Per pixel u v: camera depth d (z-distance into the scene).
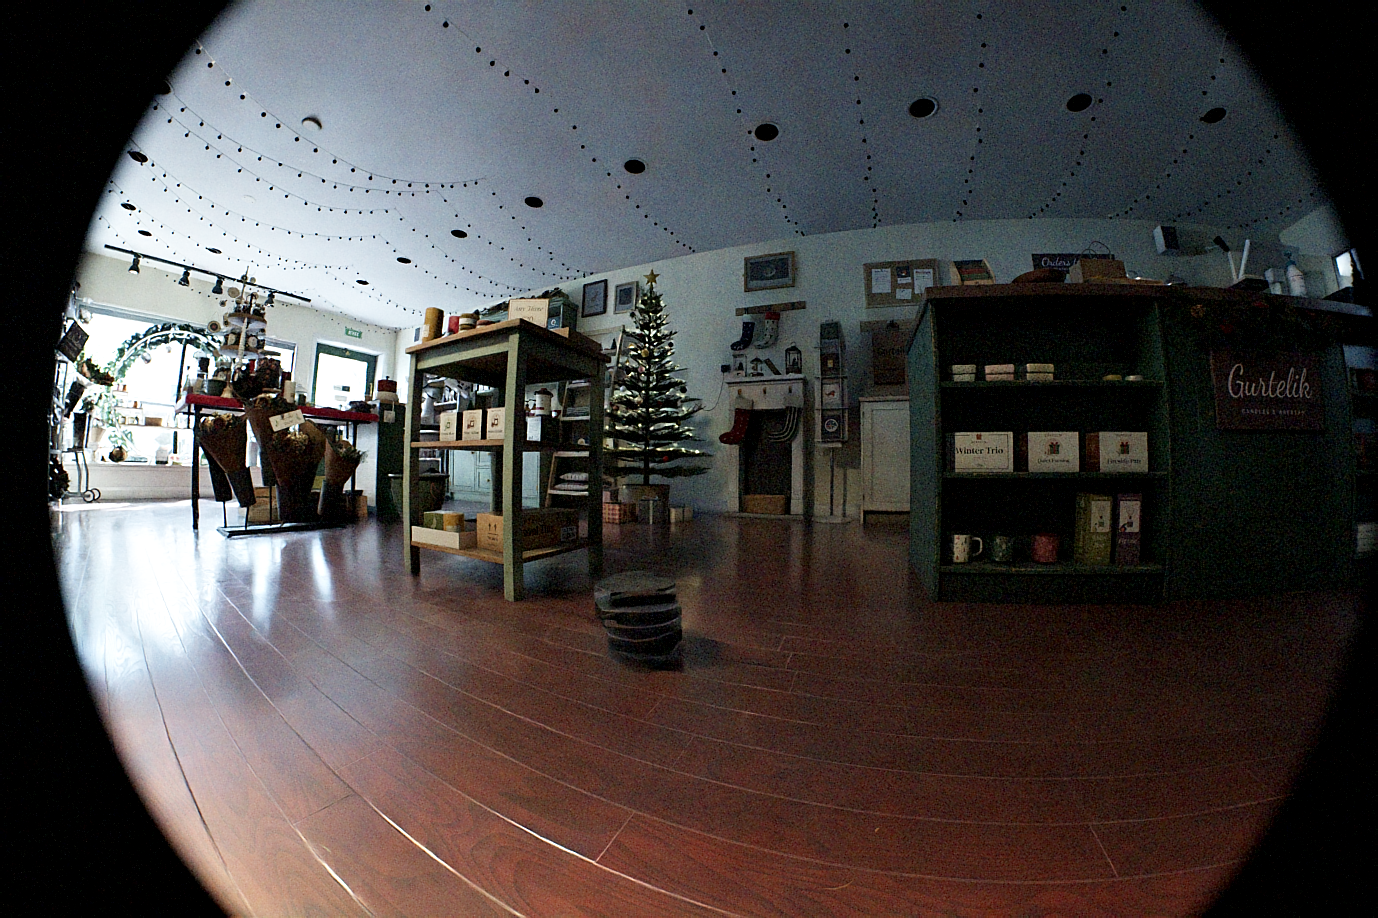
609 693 0.627
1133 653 0.619
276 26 0.940
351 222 2.644
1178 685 0.474
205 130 1.286
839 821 0.359
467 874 0.264
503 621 0.907
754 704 0.605
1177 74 1.107
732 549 1.889
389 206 2.552
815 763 0.459
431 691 0.568
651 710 0.583
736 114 2.015
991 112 1.766
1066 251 2.581
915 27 1.352
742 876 0.295
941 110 1.829
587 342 1.395
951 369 1.107
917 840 0.319
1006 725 0.489
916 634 0.858
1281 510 0.702
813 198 2.790
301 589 0.929
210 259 2.557
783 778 0.434
